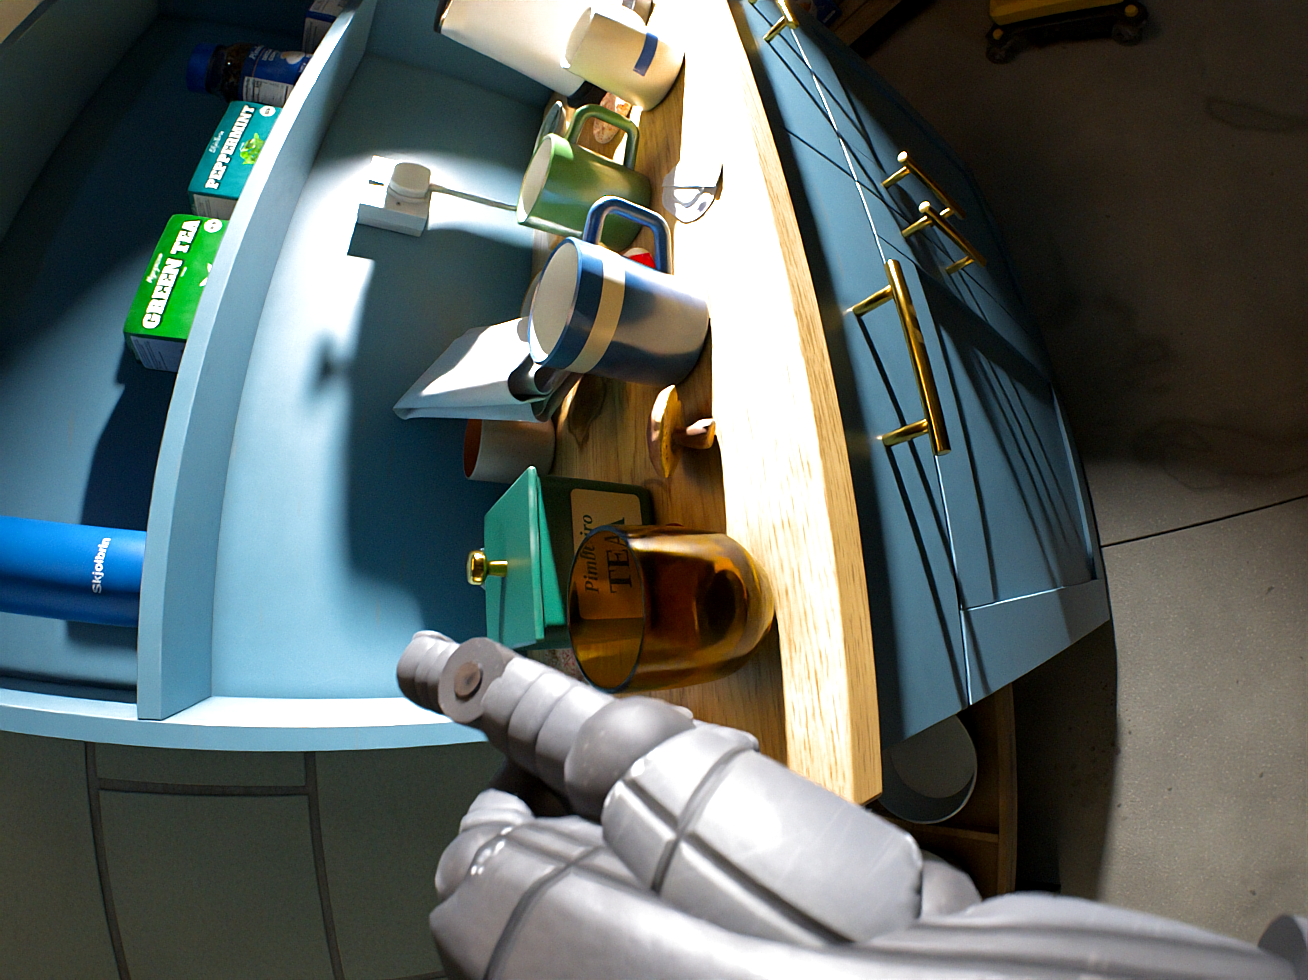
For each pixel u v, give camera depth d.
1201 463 0.593
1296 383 0.448
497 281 0.639
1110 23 0.587
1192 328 0.601
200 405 0.309
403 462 0.520
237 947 0.302
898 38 1.116
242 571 0.405
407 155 0.604
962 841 0.624
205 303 0.305
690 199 0.349
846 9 1.111
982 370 0.514
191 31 0.435
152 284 0.313
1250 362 0.515
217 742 0.251
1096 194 0.733
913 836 0.695
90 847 0.255
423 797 0.454
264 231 0.392
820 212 0.365
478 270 0.627
